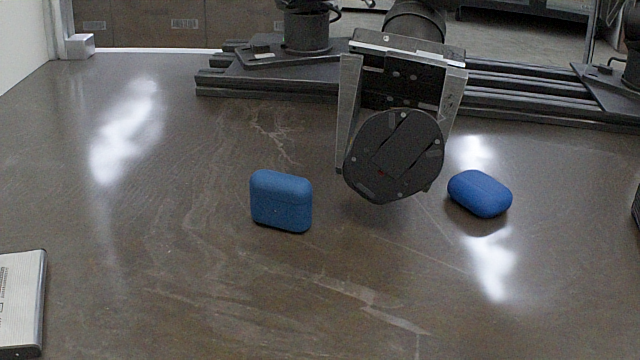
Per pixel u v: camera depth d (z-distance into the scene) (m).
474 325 0.398
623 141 0.663
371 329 0.396
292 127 0.668
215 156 0.607
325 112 0.705
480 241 0.486
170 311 0.406
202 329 0.392
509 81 0.740
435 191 0.555
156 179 0.564
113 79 0.802
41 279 0.409
